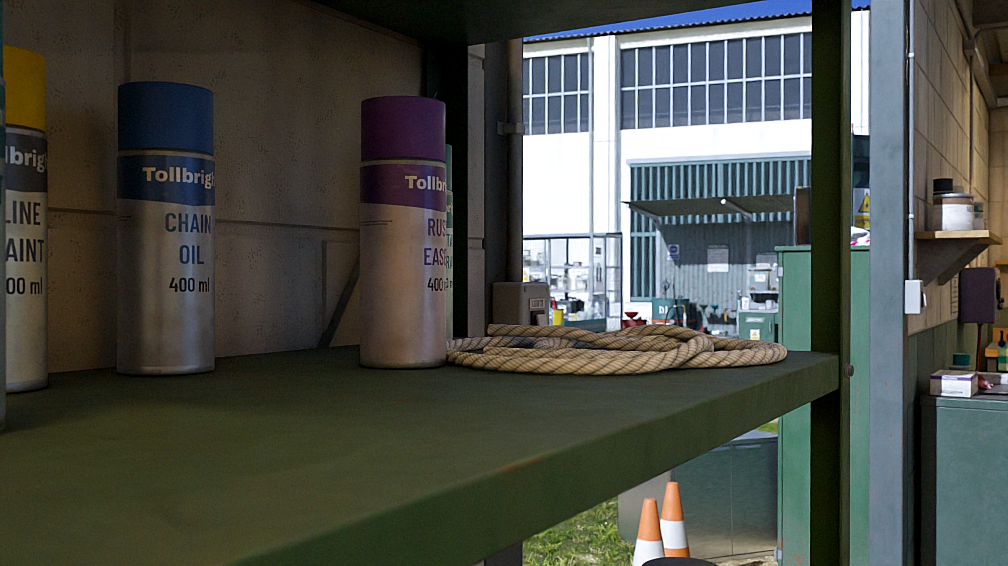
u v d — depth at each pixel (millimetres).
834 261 850
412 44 1040
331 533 251
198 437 390
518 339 896
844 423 822
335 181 928
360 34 961
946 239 3082
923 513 3051
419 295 679
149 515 262
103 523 254
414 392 545
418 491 292
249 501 279
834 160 849
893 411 2873
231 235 816
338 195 932
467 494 308
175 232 631
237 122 818
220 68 801
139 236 628
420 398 518
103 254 705
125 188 632
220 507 271
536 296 1187
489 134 1175
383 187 677
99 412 463
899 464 2865
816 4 857
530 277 15071
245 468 327
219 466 330
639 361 641
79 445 371
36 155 547
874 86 2898
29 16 653
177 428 414
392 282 676
